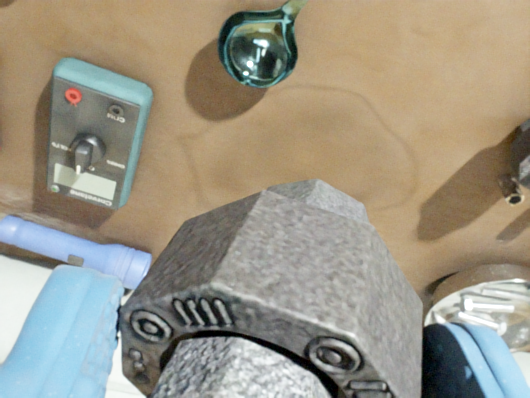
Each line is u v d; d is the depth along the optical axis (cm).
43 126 43.5
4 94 41.4
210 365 7.4
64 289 7.2
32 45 37.8
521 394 7.4
